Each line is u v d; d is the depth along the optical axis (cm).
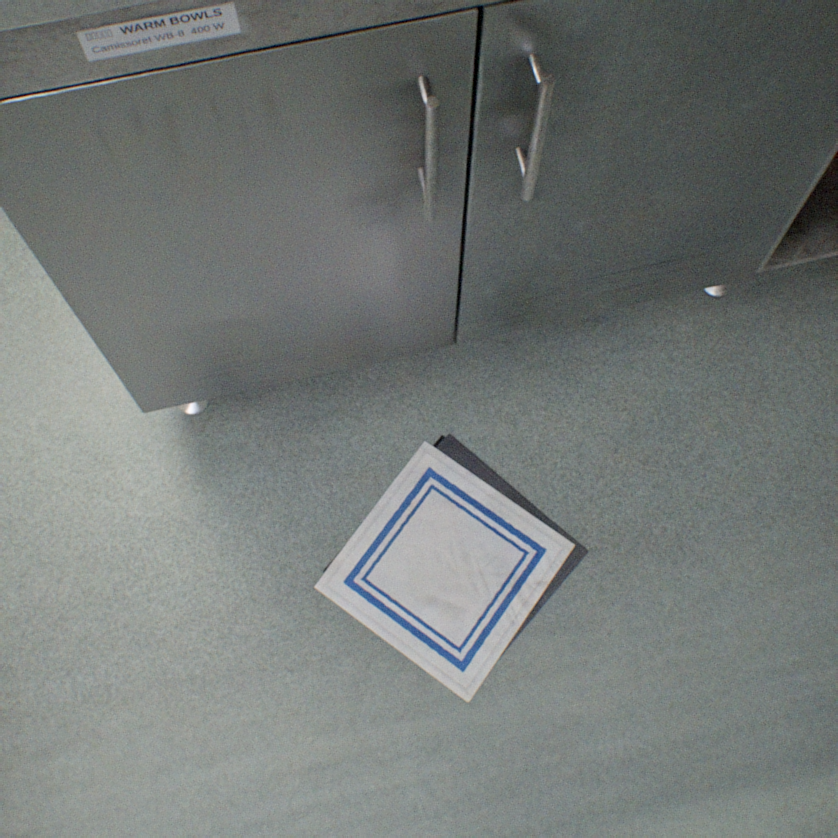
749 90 97.8
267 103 83.1
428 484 141.3
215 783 127.9
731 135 104.4
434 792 127.5
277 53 78.1
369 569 137.1
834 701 131.3
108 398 146.3
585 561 137.8
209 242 99.5
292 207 97.4
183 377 125.1
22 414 145.4
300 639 134.2
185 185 90.4
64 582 136.9
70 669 132.8
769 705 131.2
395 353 133.6
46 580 137.0
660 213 115.9
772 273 153.3
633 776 128.1
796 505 140.6
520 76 87.6
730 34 89.2
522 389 146.7
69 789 127.6
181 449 143.5
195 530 139.4
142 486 141.6
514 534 138.8
